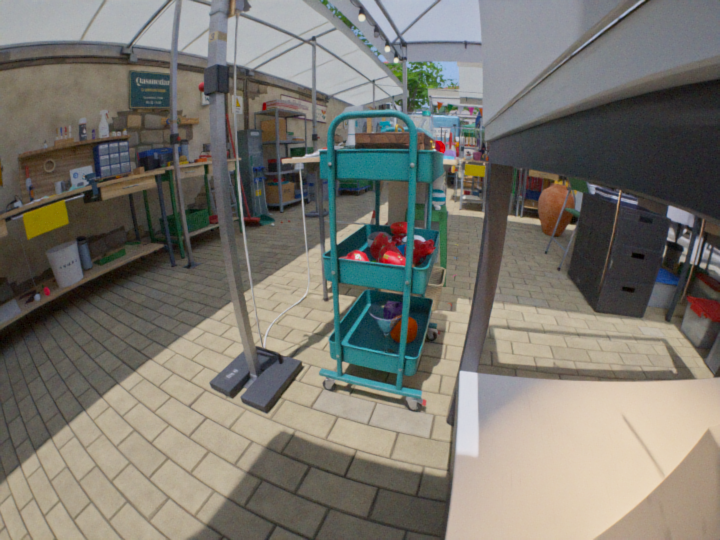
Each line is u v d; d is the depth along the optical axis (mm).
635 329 1153
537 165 234
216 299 1587
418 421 835
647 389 524
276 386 929
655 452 345
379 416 861
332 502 586
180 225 2275
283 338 1262
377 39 2286
